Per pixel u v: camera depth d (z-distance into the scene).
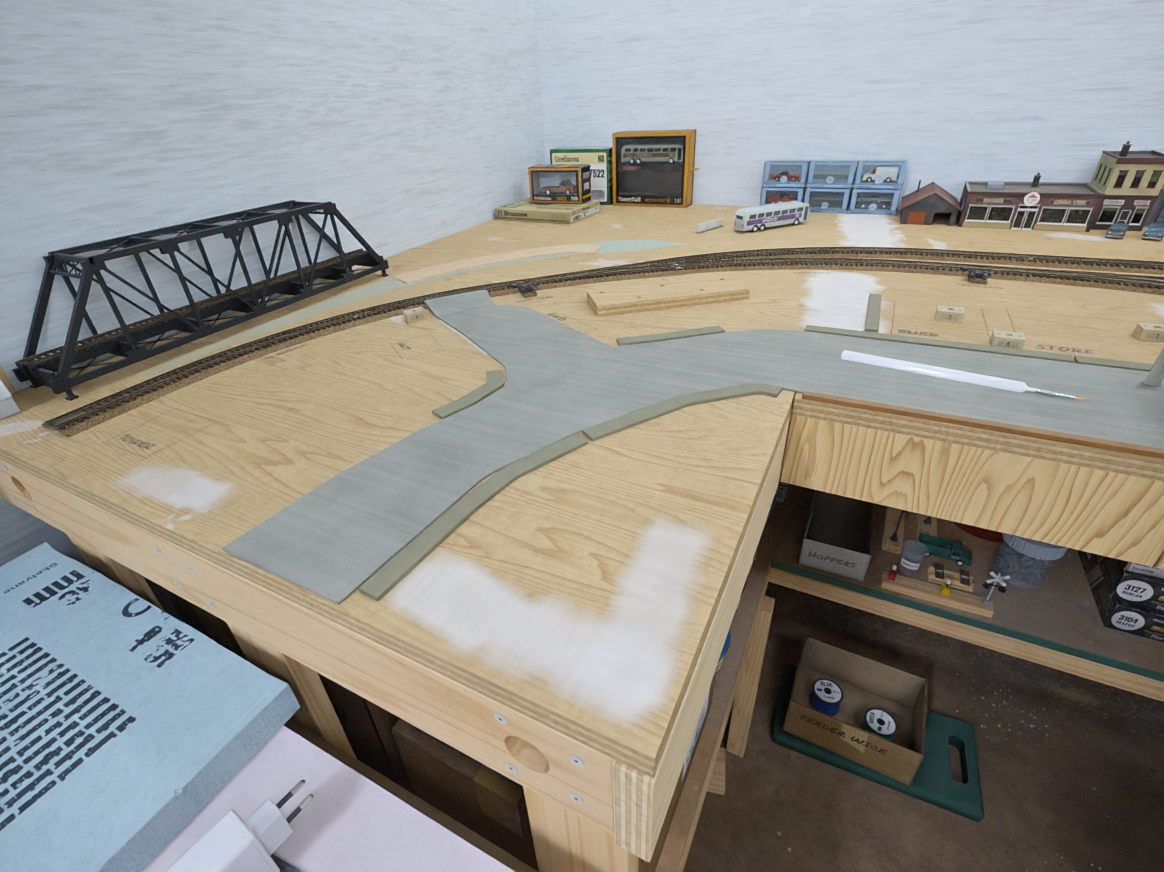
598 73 1.210
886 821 1.123
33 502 0.514
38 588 0.523
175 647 0.456
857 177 1.042
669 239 0.982
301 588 0.321
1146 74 0.851
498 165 1.205
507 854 0.425
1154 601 0.805
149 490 0.413
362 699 0.555
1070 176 0.944
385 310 0.722
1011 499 0.435
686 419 0.457
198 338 0.649
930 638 1.476
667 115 1.187
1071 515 0.421
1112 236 0.831
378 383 0.548
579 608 0.298
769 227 1.018
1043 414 0.430
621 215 1.186
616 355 0.567
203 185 0.697
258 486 0.410
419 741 0.549
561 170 1.176
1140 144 0.889
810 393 0.474
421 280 0.847
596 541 0.341
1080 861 1.050
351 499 0.386
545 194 1.216
